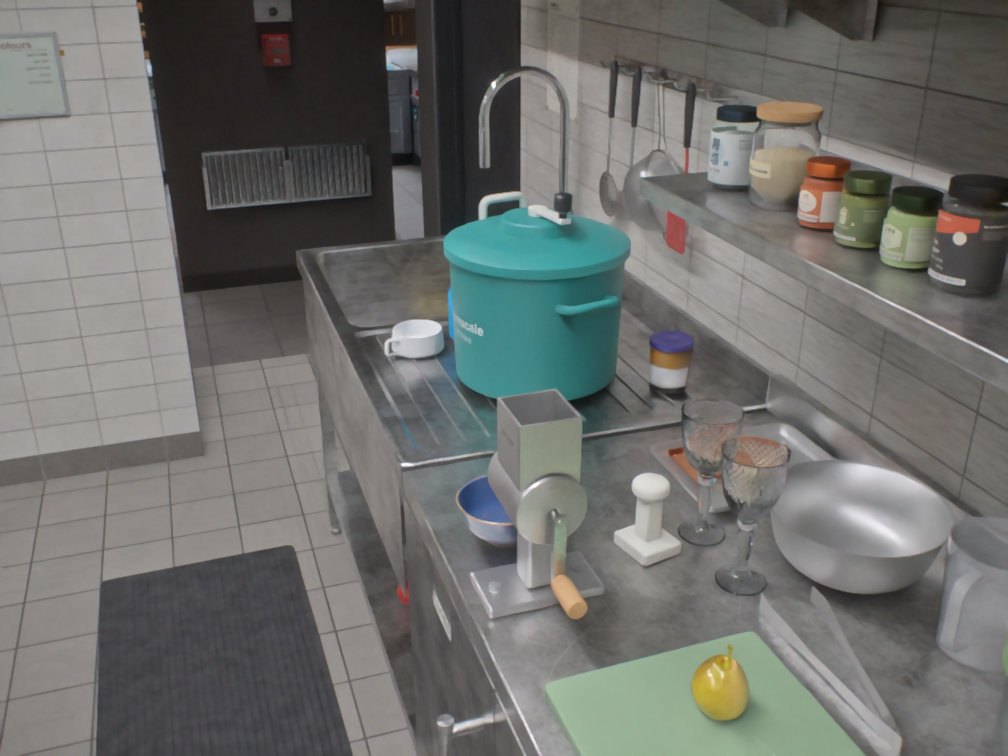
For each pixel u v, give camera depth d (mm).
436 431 1733
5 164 2924
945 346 950
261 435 3627
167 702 2375
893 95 1406
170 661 2508
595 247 1740
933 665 1173
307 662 2501
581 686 1124
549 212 1771
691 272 2042
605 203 2288
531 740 1072
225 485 3304
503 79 2335
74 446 3327
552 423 1168
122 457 3396
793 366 1736
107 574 2854
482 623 1249
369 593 2440
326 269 2692
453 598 1352
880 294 1037
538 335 1739
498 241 1761
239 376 4104
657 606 1278
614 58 2234
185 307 4858
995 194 985
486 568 1356
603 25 2281
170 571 2858
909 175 1397
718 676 1049
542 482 1188
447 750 1268
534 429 1164
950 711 1105
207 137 4786
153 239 3143
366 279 2740
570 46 2477
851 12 1416
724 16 1794
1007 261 1135
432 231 4118
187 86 4668
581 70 2436
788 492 1403
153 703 2371
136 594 2761
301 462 3442
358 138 5018
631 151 2133
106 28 2867
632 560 1371
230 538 3018
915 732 1076
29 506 3193
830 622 1234
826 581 1265
